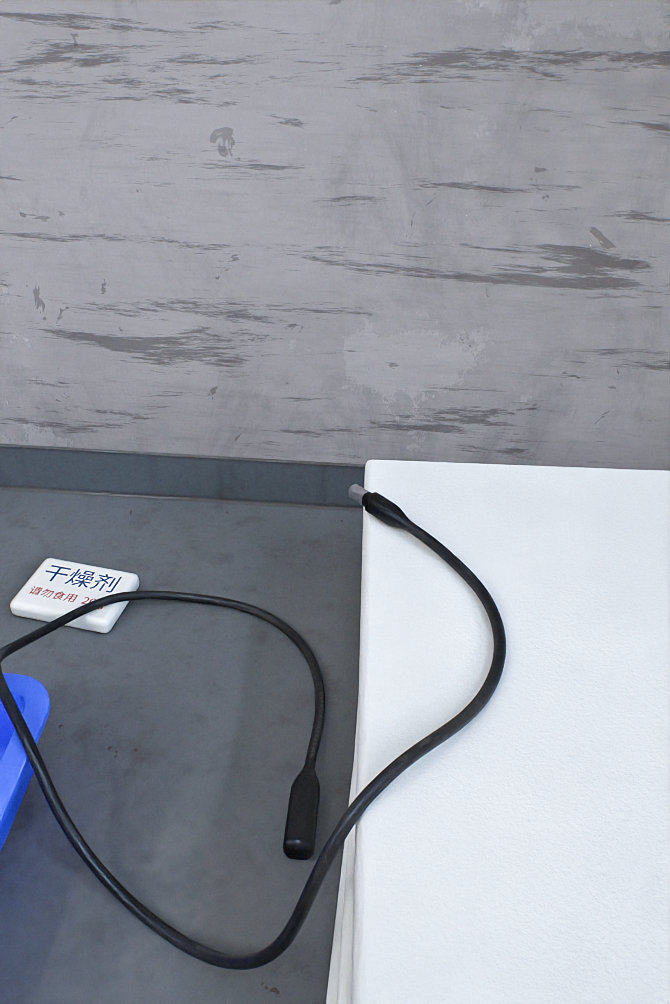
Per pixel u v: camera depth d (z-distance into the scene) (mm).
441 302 615
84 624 515
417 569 429
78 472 621
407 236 591
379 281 610
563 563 435
